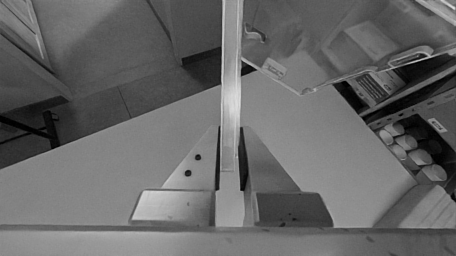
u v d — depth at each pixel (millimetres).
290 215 50
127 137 472
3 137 1095
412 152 873
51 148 1024
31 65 976
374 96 792
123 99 1333
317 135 578
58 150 431
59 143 1054
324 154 553
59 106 1230
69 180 410
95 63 1416
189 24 1239
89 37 1508
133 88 1383
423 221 447
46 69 1158
